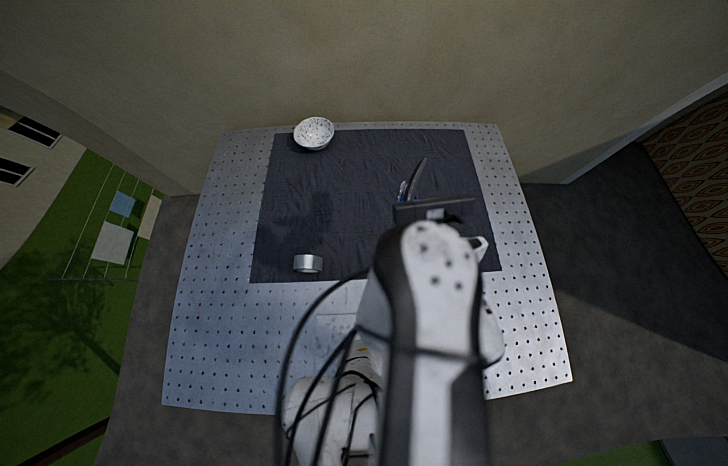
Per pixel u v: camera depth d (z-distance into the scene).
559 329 0.693
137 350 1.191
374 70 0.810
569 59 0.729
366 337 0.211
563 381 0.629
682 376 1.198
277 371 0.630
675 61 0.695
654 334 1.306
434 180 0.900
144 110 0.829
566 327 1.336
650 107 0.911
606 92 0.856
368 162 0.924
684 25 0.594
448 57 0.762
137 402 1.077
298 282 0.734
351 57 0.753
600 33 0.620
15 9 0.499
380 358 0.595
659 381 1.187
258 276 0.735
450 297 0.124
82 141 0.917
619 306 1.387
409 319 0.115
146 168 1.224
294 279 0.736
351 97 0.927
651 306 1.386
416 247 0.142
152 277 1.376
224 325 0.672
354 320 0.682
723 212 1.484
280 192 0.860
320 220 0.819
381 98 0.941
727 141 1.456
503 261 0.781
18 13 0.505
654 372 1.209
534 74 0.811
